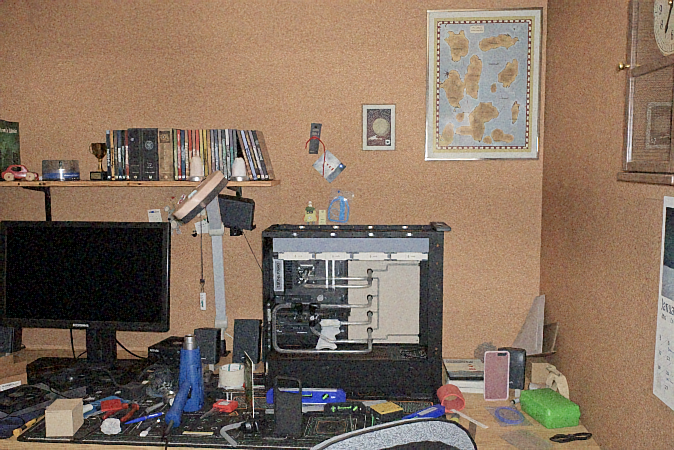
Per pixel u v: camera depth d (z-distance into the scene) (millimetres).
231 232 2587
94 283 2252
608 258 1709
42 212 2648
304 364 2113
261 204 2569
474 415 1969
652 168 1171
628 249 1564
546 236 2398
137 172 2450
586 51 1912
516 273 2513
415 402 2068
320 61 2494
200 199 1798
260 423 1799
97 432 1847
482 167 2484
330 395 2051
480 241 2512
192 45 2529
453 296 2542
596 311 1807
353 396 2123
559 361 2202
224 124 2549
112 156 2460
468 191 2497
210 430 1858
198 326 2641
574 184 2031
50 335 2698
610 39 1701
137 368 2408
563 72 2170
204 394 2117
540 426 1886
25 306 2286
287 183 2552
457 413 1945
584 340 1918
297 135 2530
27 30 2577
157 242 2222
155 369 2303
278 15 2490
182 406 1900
